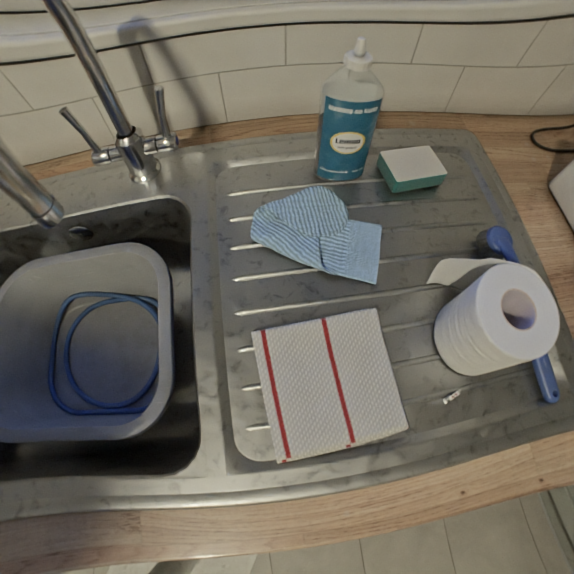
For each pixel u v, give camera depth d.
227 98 0.467
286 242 0.409
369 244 0.420
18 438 0.358
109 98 0.332
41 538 0.284
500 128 0.525
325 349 0.366
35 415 0.427
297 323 0.373
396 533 1.005
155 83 0.416
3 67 0.349
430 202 0.455
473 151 0.493
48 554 0.279
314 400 0.345
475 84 0.474
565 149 0.501
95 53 0.287
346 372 0.356
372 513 0.299
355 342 0.368
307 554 0.983
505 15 0.366
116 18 0.339
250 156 0.479
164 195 0.453
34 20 0.340
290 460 0.320
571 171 0.414
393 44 0.404
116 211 0.460
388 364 0.360
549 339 0.265
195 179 0.463
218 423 0.336
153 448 0.469
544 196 0.462
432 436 0.329
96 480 0.307
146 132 0.498
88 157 0.495
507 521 1.005
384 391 0.347
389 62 0.433
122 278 0.520
